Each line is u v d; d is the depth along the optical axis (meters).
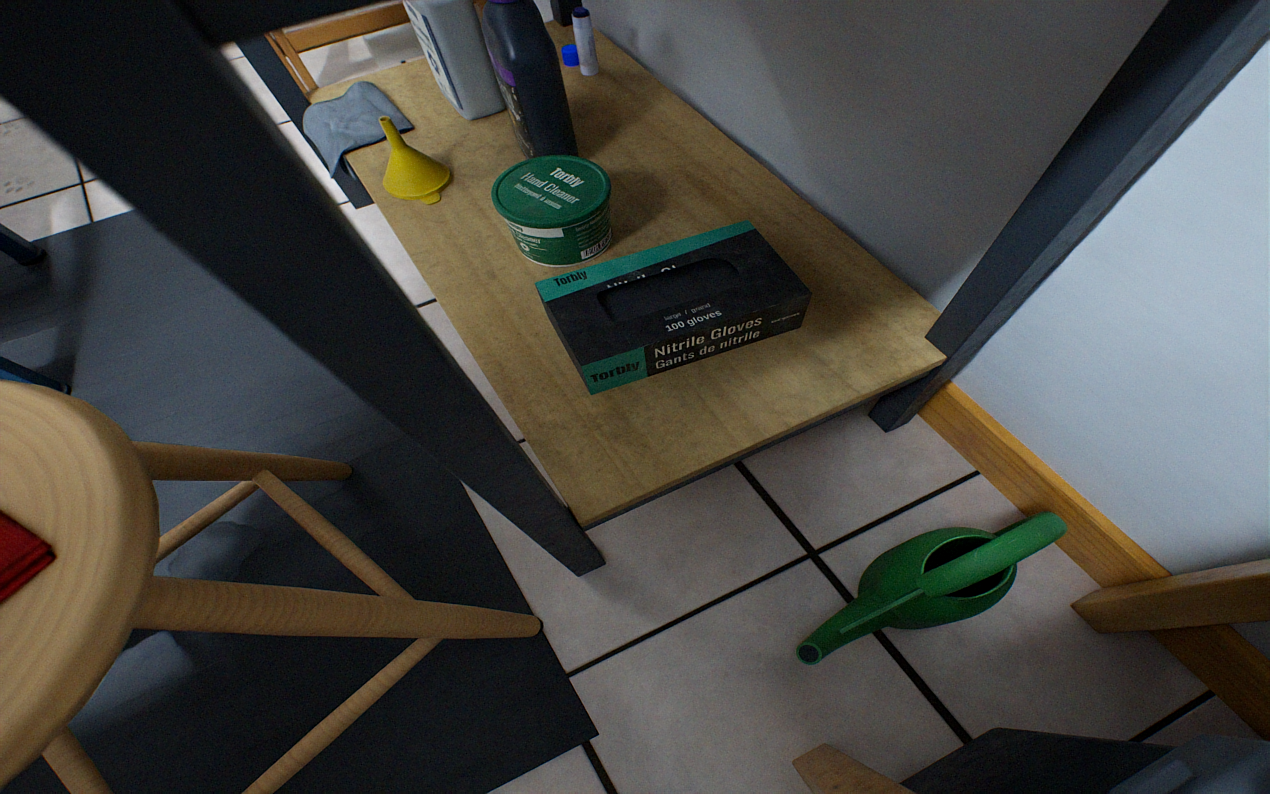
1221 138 0.375
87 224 1.082
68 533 0.298
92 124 0.122
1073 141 0.382
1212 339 0.446
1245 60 0.346
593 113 0.836
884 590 0.608
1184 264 0.434
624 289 0.599
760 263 0.595
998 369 0.652
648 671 0.662
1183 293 0.445
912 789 0.558
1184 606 0.529
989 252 0.487
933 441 0.785
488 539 0.745
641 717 0.639
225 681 0.676
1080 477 0.637
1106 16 0.391
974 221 0.571
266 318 0.183
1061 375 0.584
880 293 0.648
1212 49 0.301
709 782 0.607
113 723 0.659
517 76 0.640
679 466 0.557
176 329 0.945
